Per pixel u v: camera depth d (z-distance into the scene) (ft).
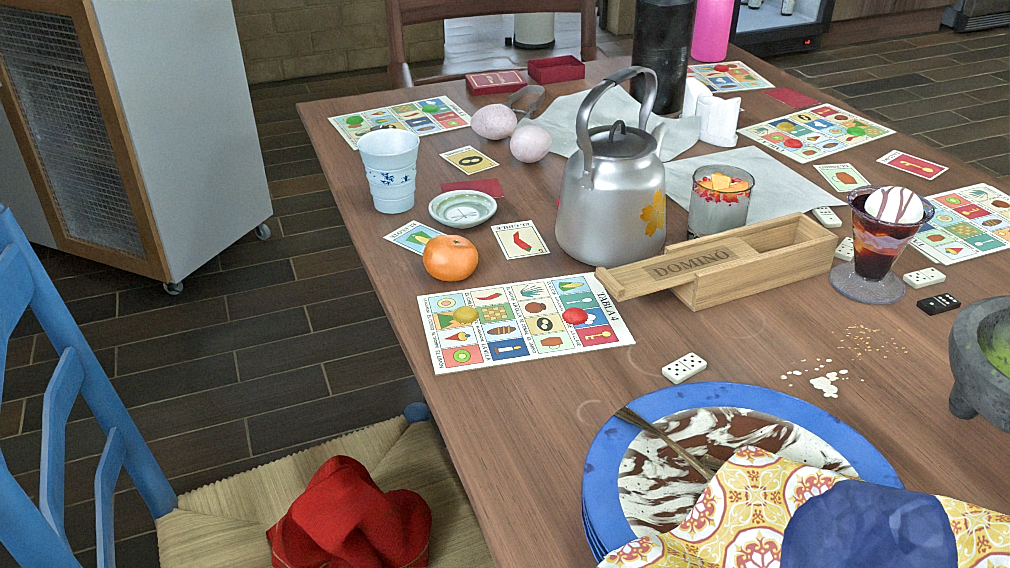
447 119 4.722
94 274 7.905
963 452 2.547
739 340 3.019
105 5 5.968
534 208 3.856
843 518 2.039
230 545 3.506
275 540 3.351
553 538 2.289
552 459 2.535
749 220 3.741
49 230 7.586
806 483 2.135
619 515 2.153
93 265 8.037
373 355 6.855
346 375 6.646
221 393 6.476
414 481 3.790
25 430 6.150
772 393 2.528
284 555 3.310
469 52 13.216
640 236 3.300
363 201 3.925
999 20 13.905
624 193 3.189
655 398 2.516
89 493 5.638
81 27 5.961
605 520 2.133
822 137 4.480
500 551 2.254
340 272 7.902
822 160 4.258
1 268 2.650
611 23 13.968
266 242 8.375
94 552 5.233
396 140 3.836
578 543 2.274
